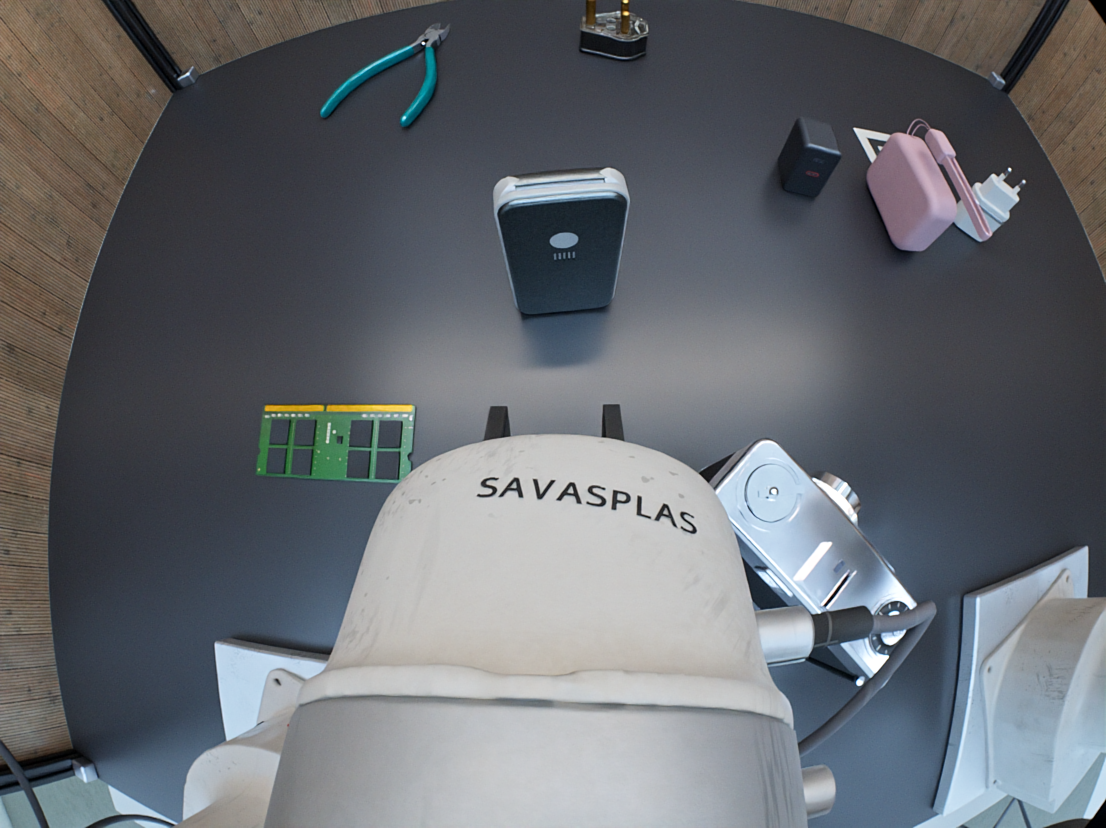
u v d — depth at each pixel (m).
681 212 0.299
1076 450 0.228
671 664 0.053
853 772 0.200
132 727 0.235
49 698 0.225
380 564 0.076
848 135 0.312
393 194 0.319
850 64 0.338
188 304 0.314
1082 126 0.218
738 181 0.303
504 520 0.073
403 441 0.272
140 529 0.273
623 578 0.064
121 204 0.362
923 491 0.241
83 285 0.333
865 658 0.151
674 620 0.060
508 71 0.346
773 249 0.288
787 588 0.165
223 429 0.286
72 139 0.275
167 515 0.274
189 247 0.330
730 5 0.366
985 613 0.199
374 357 0.289
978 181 0.296
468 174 0.318
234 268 0.318
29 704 0.198
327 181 0.330
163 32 0.328
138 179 0.368
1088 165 0.235
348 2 0.371
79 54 0.239
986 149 0.307
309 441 0.275
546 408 0.273
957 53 0.330
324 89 0.363
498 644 0.056
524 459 0.084
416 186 0.319
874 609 0.155
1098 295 0.257
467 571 0.067
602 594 0.062
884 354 0.265
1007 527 0.226
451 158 0.324
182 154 0.367
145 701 0.240
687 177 0.306
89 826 0.079
